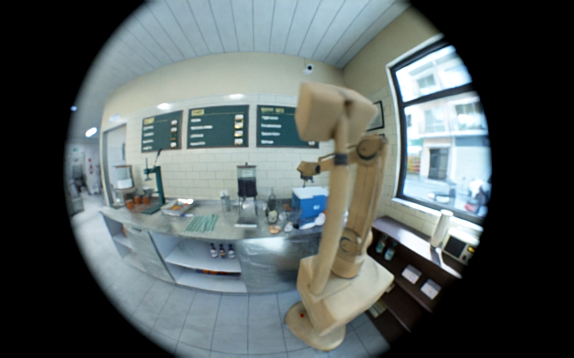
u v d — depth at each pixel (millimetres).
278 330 448
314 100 190
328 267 253
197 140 1083
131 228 508
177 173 1102
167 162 1066
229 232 716
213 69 1016
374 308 411
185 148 1089
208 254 867
